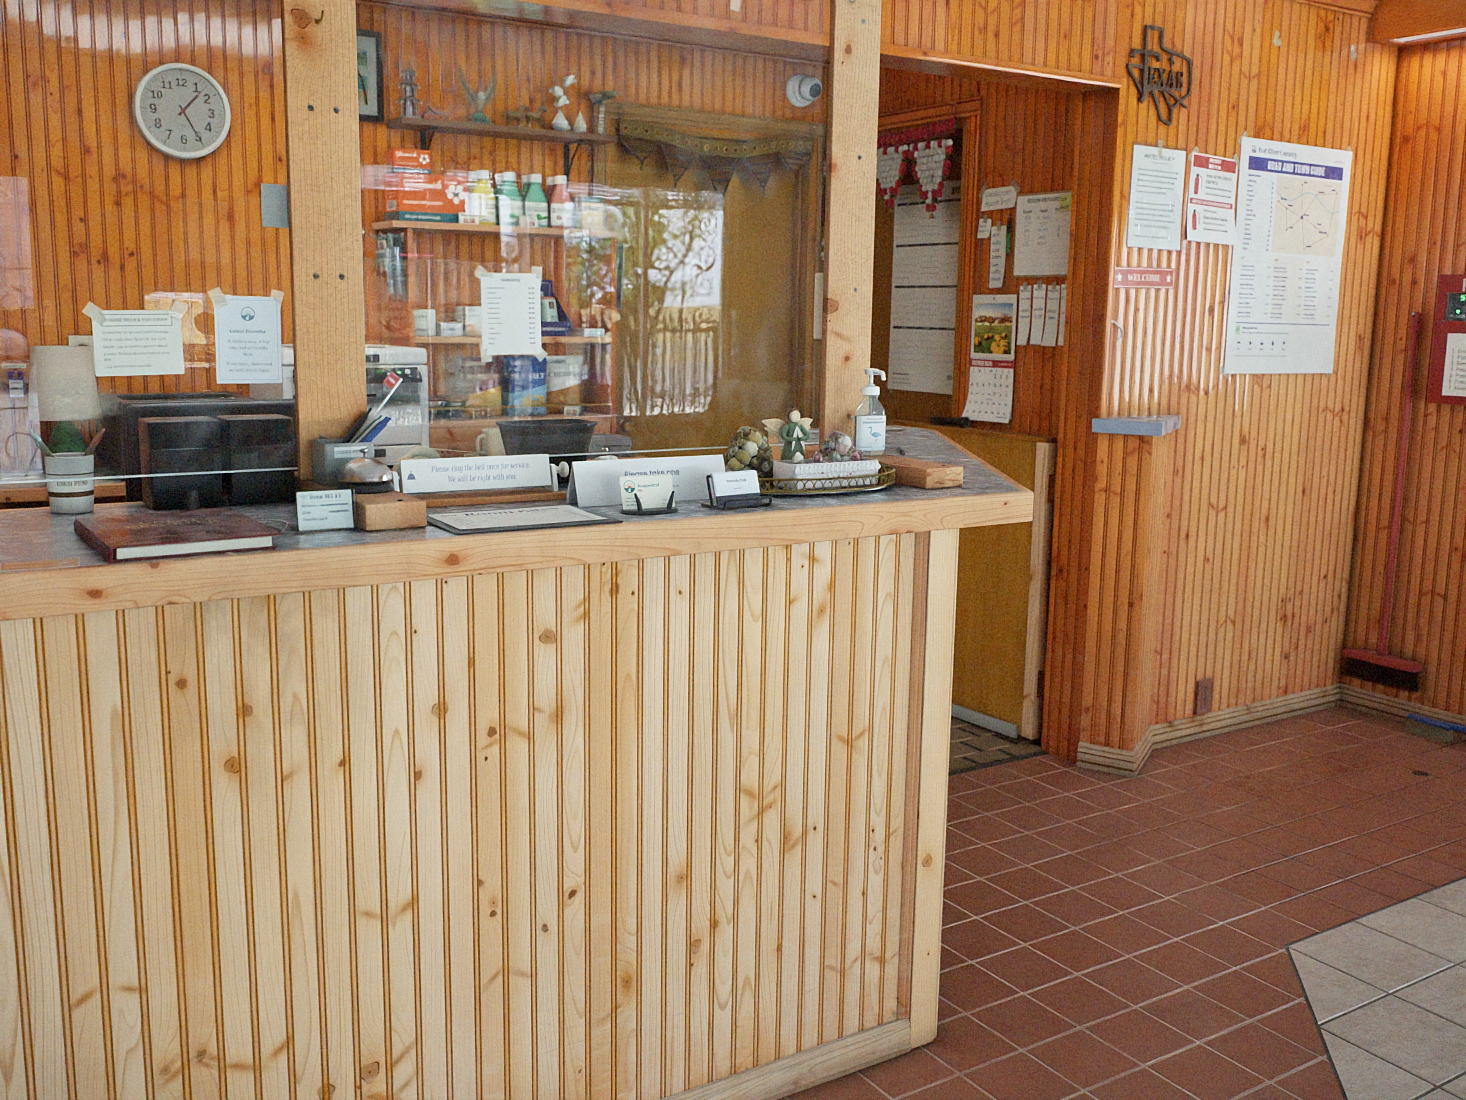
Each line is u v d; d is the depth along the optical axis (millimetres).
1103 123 3938
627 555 2001
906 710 2453
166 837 1782
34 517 1977
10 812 1676
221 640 1783
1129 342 4061
